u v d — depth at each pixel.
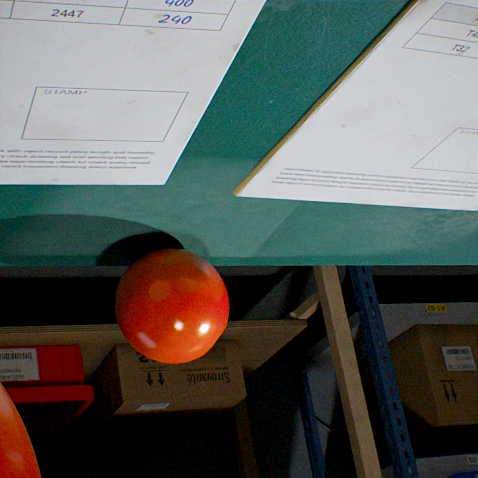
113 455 2.769
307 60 0.421
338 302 2.398
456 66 0.440
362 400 2.310
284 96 0.443
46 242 0.535
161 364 2.446
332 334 2.372
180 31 0.385
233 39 0.395
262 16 0.388
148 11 0.371
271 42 0.405
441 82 0.450
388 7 0.396
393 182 0.534
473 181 0.549
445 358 2.804
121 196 0.502
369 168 0.514
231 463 2.883
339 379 2.341
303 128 0.467
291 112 0.456
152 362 2.441
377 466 2.254
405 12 0.399
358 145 0.490
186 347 0.535
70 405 2.448
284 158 0.490
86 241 0.541
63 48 0.382
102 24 0.373
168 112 0.435
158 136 0.452
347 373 2.326
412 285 3.017
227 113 0.448
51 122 0.427
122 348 2.429
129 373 2.409
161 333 0.526
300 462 2.962
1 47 0.375
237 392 2.485
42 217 0.508
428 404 2.753
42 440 2.717
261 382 3.024
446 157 0.517
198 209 0.529
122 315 0.537
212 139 0.466
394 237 0.607
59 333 2.304
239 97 0.438
